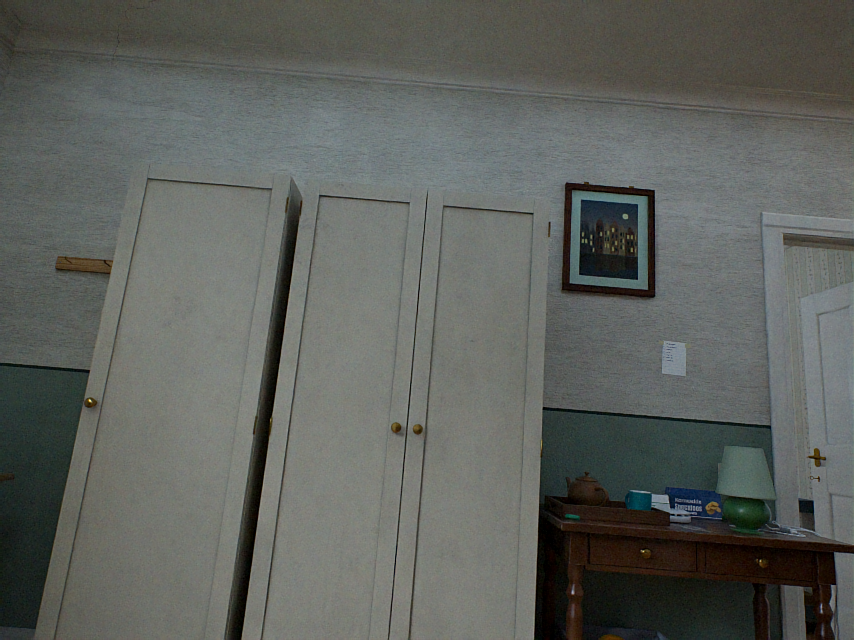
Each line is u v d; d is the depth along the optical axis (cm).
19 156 249.3
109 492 174.0
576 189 251.2
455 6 222.7
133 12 240.8
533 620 170.5
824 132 262.5
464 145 256.2
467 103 260.8
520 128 258.8
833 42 225.4
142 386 181.1
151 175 195.7
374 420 182.7
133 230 191.3
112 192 246.9
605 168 255.6
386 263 194.1
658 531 176.9
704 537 176.9
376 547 174.5
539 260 195.0
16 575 213.2
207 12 237.2
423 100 260.5
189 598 168.2
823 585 179.2
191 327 185.6
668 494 218.6
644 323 240.7
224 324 186.1
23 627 209.5
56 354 231.3
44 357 230.9
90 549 170.4
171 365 182.8
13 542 215.7
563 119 260.3
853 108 261.3
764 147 260.0
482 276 194.0
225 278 189.4
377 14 230.4
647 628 215.1
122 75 259.2
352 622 169.8
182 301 187.3
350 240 195.5
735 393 235.3
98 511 172.7
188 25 246.1
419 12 227.4
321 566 172.9
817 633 178.0
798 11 211.4
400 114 258.7
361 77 261.1
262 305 187.0
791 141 261.0
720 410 233.6
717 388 235.5
